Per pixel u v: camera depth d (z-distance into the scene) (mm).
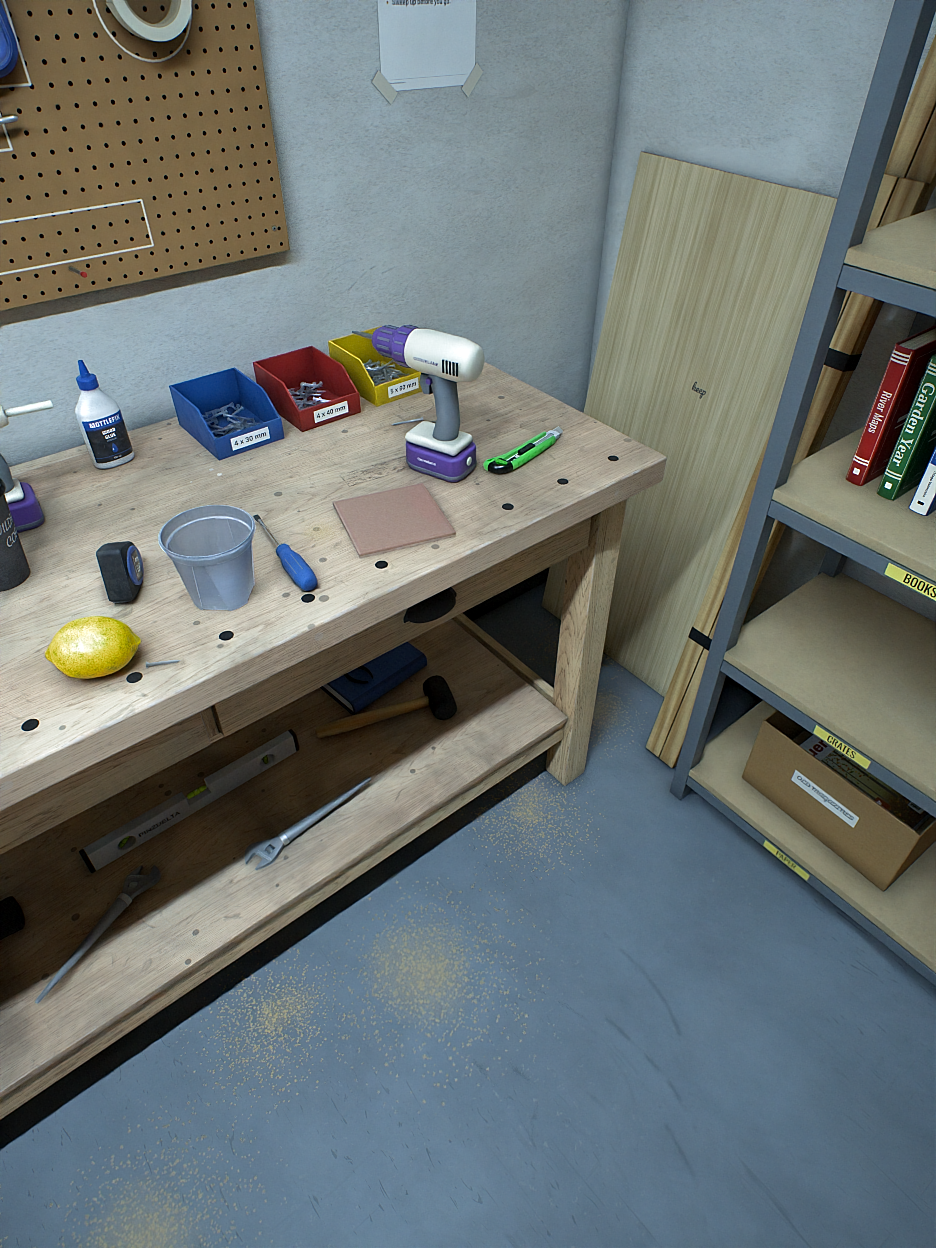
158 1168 1357
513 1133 1399
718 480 1840
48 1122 1406
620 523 1475
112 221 1225
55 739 892
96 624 930
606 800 1923
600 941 1660
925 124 1265
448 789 1643
